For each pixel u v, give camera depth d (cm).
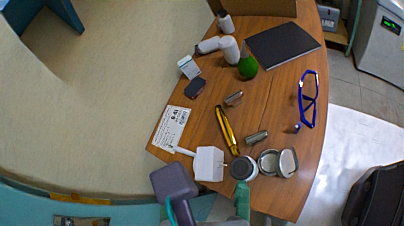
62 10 14.8
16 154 14.1
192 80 48.1
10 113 12.7
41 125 20.5
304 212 24.9
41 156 20.7
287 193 24.7
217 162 30.6
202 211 84.0
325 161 27.4
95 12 24.4
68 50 22.6
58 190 24.4
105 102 34.6
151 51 42.5
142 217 39.9
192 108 45.7
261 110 35.3
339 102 80.8
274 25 44.2
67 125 26.6
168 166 8.9
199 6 53.4
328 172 25.8
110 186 39.8
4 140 11.0
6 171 10.4
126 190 45.7
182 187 7.9
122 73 36.8
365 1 28.6
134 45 37.1
